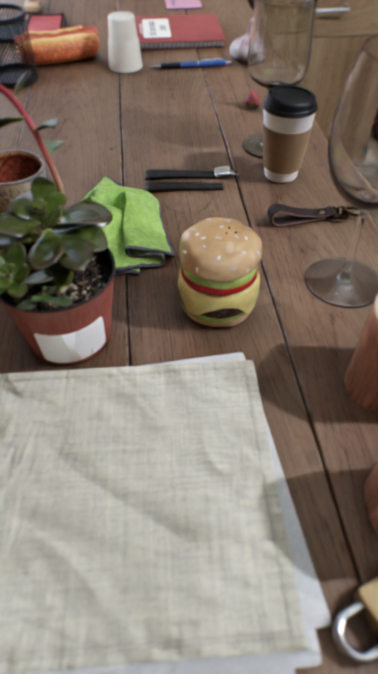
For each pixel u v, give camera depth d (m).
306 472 0.412
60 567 0.359
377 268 0.579
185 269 0.478
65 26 1.105
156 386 0.463
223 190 0.685
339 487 0.404
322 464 0.423
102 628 0.334
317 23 1.784
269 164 0.678
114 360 0.490
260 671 0.321
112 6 1.194
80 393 0.458
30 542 0.371
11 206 0.423
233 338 0.508
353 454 0.423
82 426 0.436
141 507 0.388
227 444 0.423
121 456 0.417
